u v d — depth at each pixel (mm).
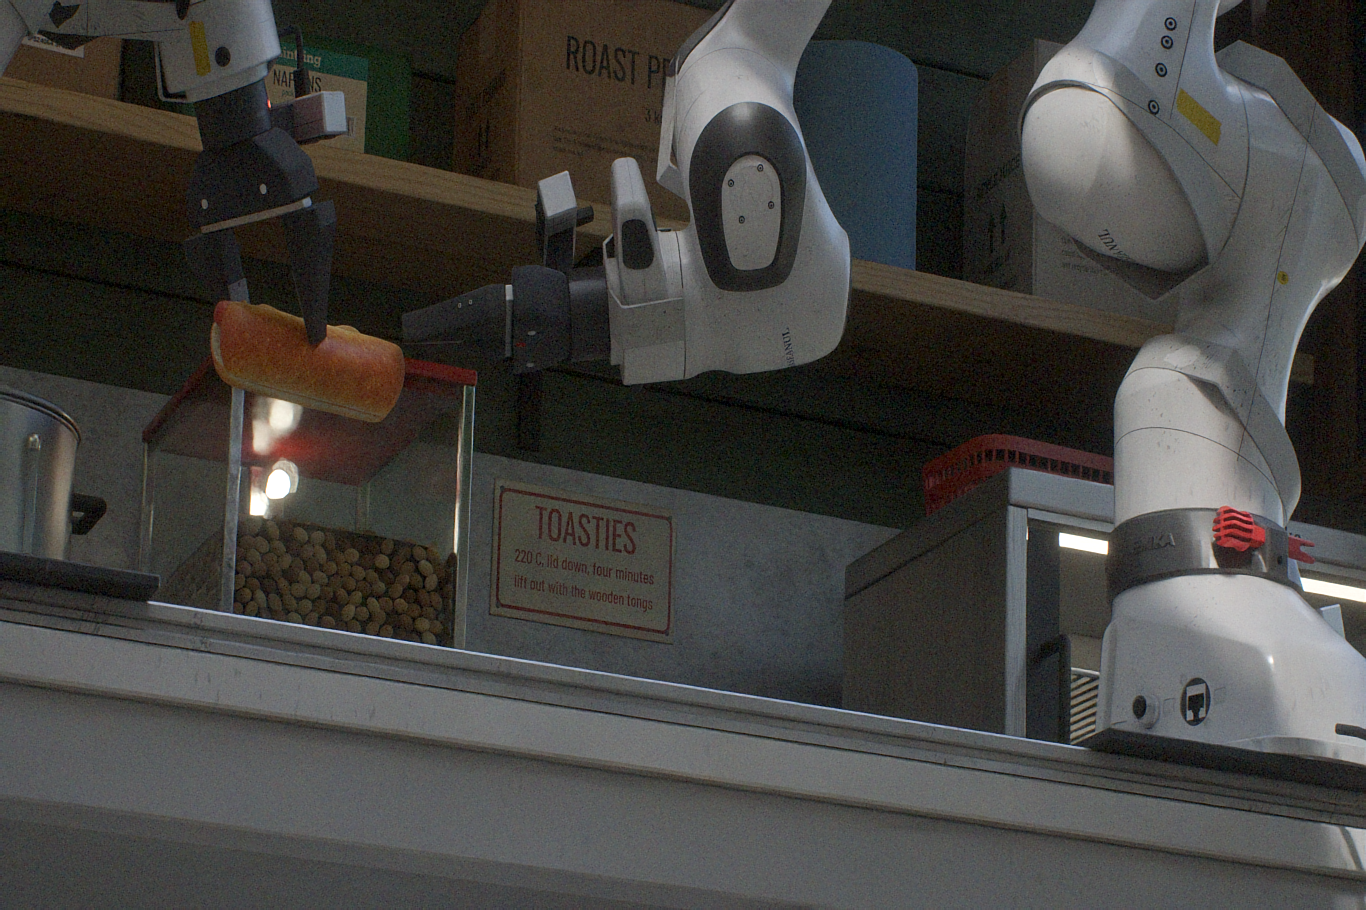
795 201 2714
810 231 2740
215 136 2709
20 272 3852
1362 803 2240
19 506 3381
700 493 4112
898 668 3835
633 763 2045
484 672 2036
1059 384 4209
